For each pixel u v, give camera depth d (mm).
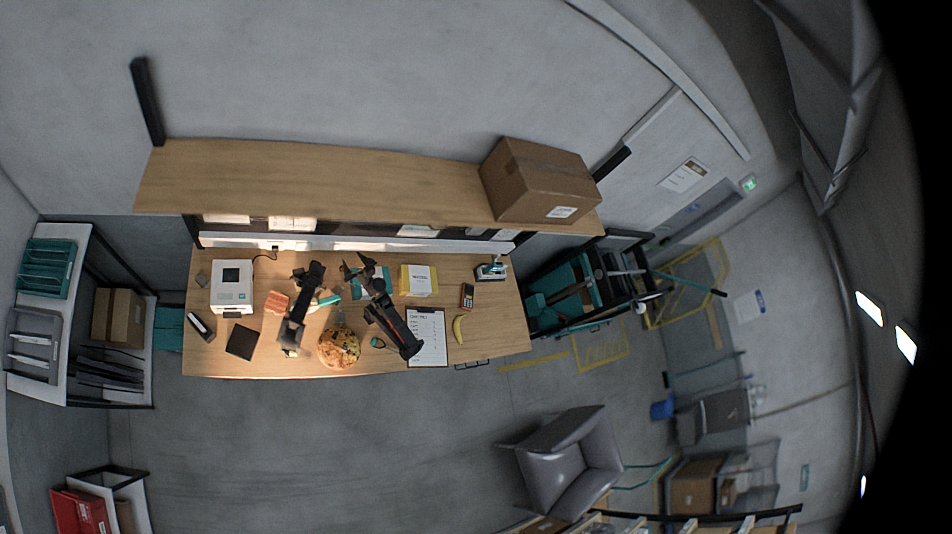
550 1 629
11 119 512
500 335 1768
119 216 1175
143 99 656
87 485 832
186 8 526
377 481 1921
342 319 1512
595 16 621
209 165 856
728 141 1149
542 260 2432
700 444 2498
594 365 2970
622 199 1662
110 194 1030
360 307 1599
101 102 658
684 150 1235
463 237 1748
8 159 631
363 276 1374
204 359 1236
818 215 967
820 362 1121
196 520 1364
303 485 1762
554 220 1165
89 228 1079
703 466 2080
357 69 806
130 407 1312
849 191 480
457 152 1179
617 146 1202
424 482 2002
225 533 1390
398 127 1032
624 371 3070
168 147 835
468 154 1196
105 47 517
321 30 679
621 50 750
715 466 1949
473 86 900
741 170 1440
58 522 516
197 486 1503
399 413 2222
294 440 1906
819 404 955
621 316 3454
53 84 518
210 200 809
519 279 2812
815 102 288
